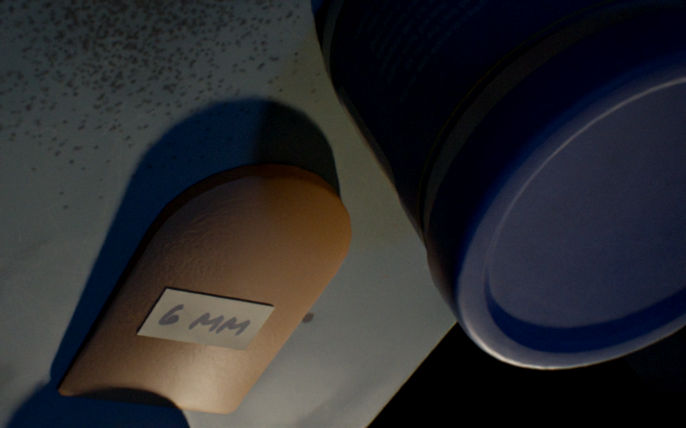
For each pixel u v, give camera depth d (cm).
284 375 38.6
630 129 23.6
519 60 24.2
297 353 38.1
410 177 26.4
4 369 34.4
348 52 28.8
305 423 40.5
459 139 24.6
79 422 36.9
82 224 31.9
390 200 35.1
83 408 36.5
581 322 27.1
